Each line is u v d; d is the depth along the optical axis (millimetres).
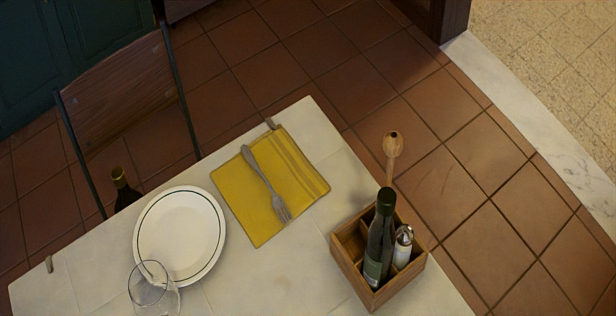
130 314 876
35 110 2258
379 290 838
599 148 2046
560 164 2001
